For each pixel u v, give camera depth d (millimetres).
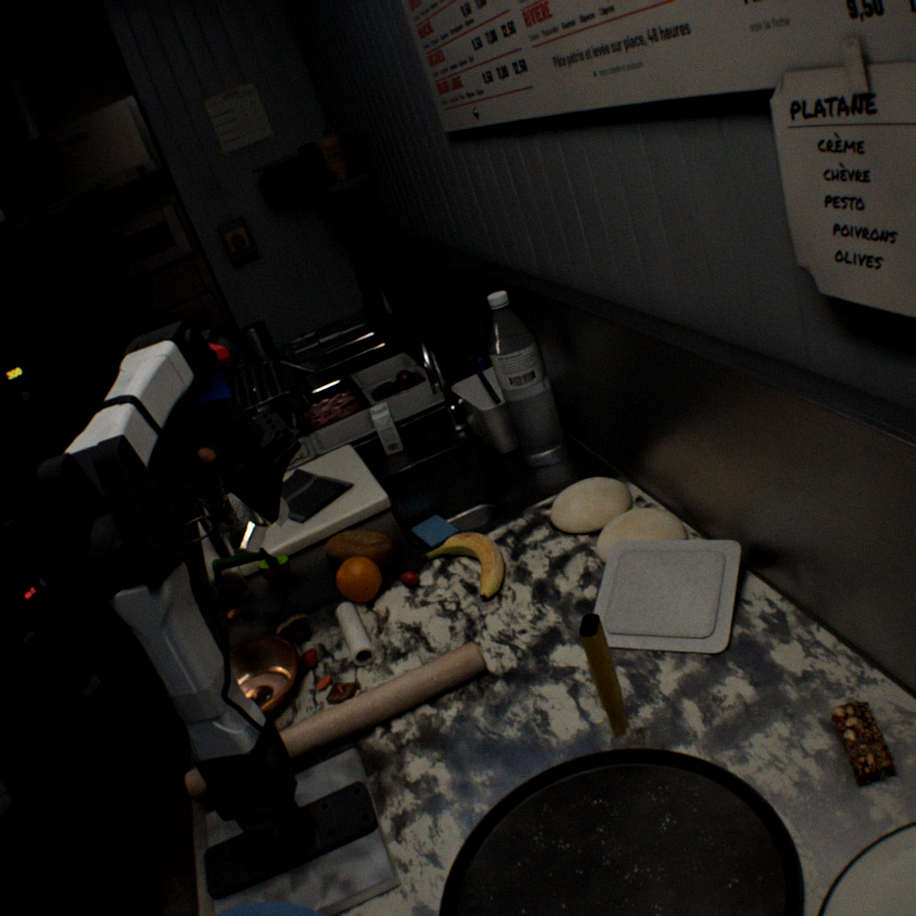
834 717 691
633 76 777
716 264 817
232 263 2722
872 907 451
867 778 628
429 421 1716
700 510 1022
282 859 703
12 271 2561
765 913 559
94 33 3165
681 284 908
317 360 2505
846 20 481
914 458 576
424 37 1319
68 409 2752
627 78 789
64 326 2688
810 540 782
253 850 760
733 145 695
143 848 1998
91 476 647
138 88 2412
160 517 641
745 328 818
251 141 2592
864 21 466
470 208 1561
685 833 657
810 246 629
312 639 1124
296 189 2703
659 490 1133
